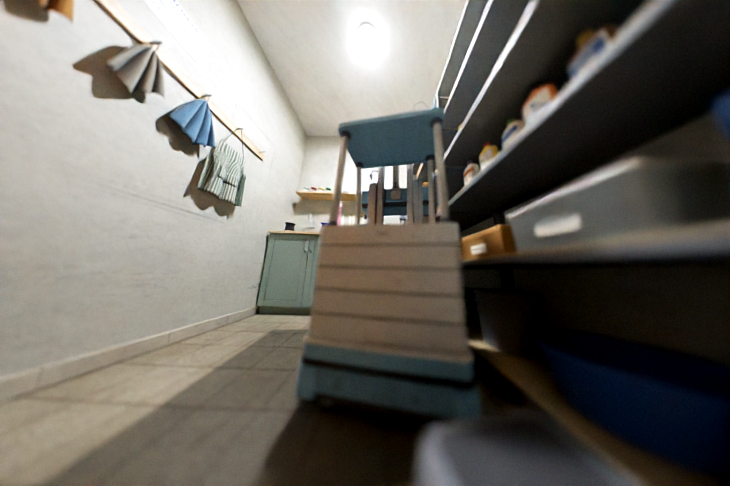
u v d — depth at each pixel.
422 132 0.730
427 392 0.418
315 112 2.023
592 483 0.161
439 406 0.406
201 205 0.993
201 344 0.859
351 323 0.491
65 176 0.544
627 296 0.486
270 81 1.557
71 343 0.563
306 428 0.423
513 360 0.579
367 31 1.276
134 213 0.714
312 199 2.147
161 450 0.354
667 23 0.234
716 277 0.350
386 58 1.481
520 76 0.586
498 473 0.170
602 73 0.302
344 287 0.519
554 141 0.466
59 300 0.540
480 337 0.786
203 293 1.020
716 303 0.348
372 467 0.341
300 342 0.927
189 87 0.887
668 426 0.254
